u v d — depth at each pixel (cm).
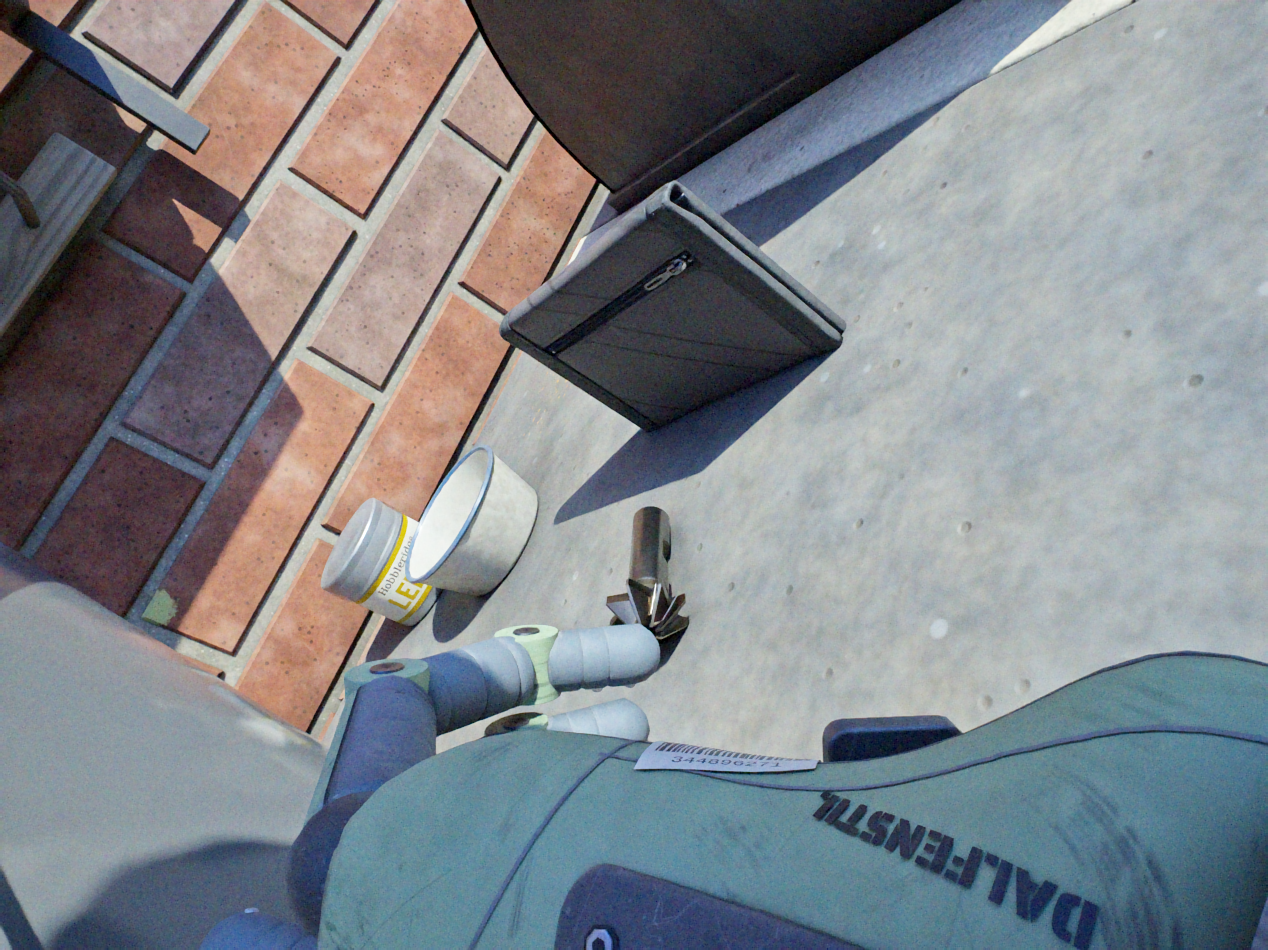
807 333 32.9
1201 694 6.1
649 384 39.1
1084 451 21.7
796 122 48.0
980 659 21.2
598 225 71.5
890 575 25.0
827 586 26.9
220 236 61.9
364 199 67.0
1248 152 22.2
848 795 7.2
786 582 28.6
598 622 37.6
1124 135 26.3
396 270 68.1
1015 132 30.9
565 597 41.5
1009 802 6.2
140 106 56.6
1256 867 5.2
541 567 45.6
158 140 60.3
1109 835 5.7
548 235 74.9
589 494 45.3
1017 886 5.8
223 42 62.6
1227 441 18.8
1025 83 31.9
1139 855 5.5
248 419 62.6
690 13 48.2
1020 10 34.8
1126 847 5.6
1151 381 21.2
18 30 53.4
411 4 69.5
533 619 43.1
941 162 33.9
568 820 8.0
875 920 6.2
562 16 52.5
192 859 21.1
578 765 8.6
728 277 31.5
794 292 32.2
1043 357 24.4
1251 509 17.7
